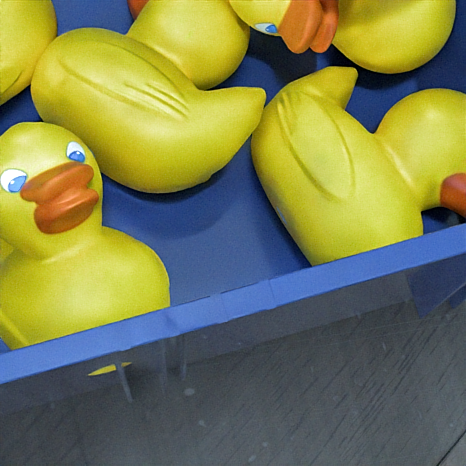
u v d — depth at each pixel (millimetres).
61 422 514
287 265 529
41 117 512
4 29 490
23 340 452
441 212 537
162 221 530
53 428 513
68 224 440
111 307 437
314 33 466
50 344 356
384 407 521
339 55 549
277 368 523
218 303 362
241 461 514
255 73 546
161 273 458
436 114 483
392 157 488
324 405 520
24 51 496
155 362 477
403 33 486
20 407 500
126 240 461
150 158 472
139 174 480
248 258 529
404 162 485
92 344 357
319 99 496
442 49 526
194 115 470
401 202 472
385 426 520
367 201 466
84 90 477
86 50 482
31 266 456
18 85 504
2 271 476
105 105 472
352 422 519
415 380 524
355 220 466
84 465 511
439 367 526
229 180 535
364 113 544
